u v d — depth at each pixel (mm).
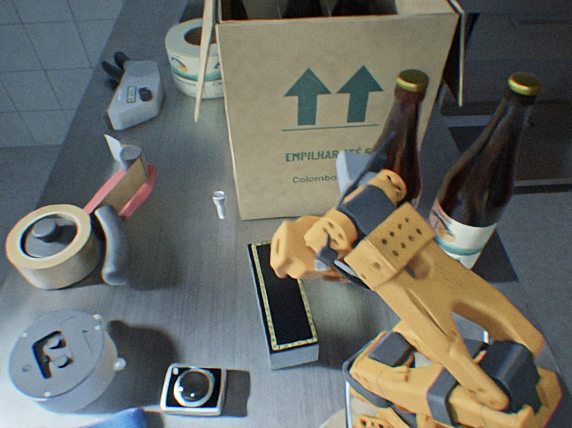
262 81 474
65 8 1595
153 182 701
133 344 524
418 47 460
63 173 718
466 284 279
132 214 659
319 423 466
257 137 533
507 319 275
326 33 439
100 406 477
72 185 700
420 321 265
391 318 546
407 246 271
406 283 269
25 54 1721
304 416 470
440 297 271
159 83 823
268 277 531
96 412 473
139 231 638
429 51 465
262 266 541
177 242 624
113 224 586
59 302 561
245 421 467
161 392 487
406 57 468
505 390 257
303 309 502
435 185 697
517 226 1742
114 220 591
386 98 506
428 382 312
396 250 268
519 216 1777
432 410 303
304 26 431
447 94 1990
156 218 654
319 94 494
